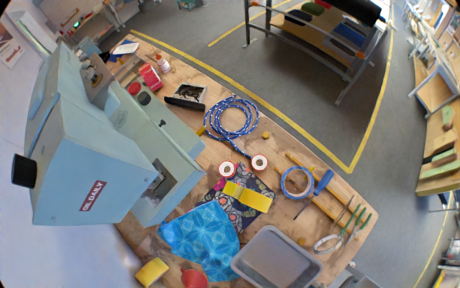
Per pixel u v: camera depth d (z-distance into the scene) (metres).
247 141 0.528
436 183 0.711
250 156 0.505
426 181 0.897
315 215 0.439
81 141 0.093
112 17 2.291
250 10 2.067
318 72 1.576
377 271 0.891
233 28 1.927
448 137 0.630
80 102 0.134
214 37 1.899
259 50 1.740
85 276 0.204
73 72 0.165
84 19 1.727
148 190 0.280
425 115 1.215
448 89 0.674
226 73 1.675
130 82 0.655
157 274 0.349
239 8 2.117
